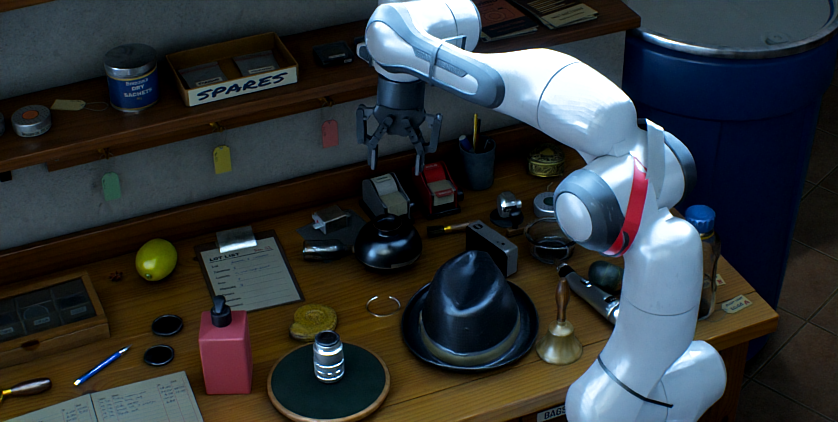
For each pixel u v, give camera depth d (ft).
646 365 6.069
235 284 8.383
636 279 5.887
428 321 7.820
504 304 7.742
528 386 7.610
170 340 7.976
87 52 7.884
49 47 7.766
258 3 8.171
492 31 8.273
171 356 7.822
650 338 5.990
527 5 8.555
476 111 9.278
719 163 10.018
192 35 8.107
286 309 8.201
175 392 7.514
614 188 5.745
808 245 12.845
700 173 10.034
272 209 8.946
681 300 5.865
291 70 7.816
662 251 5.766
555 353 7.748
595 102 5.806
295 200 8.982
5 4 6.719
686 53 9.495
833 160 14.053
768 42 9.565
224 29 8.173
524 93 6.005
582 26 8.399
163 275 8.346
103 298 8.305
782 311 12.046
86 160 8.194
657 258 5.777
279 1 8.221
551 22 8.362
